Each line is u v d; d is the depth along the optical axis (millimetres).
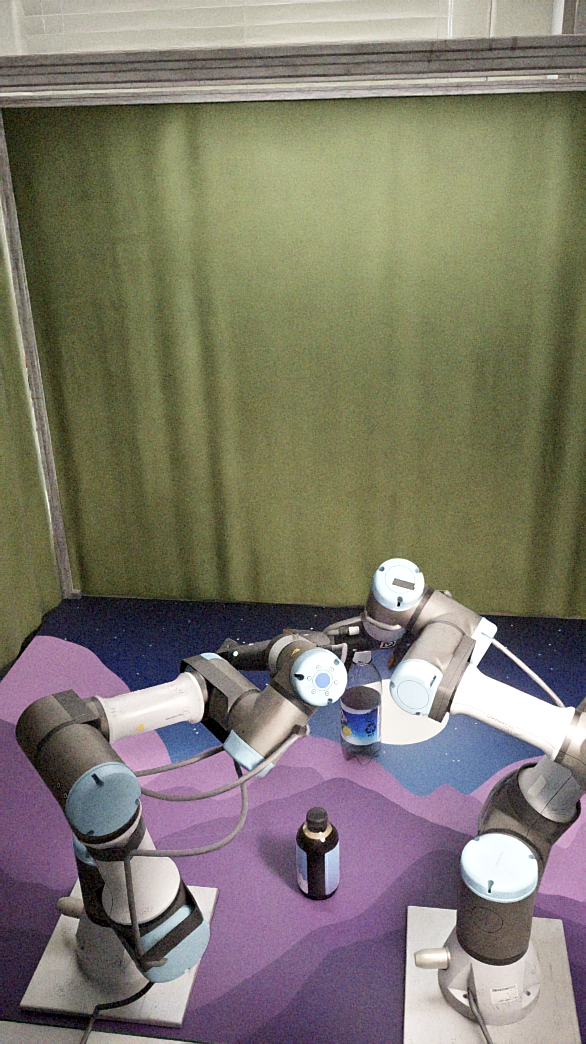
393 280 1698
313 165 1632
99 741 922
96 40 2314
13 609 1851
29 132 1673
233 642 1272
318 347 1774
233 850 1352
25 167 1704
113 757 900
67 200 1722
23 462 1871
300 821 1404
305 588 2017
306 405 1832
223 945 1198
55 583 2033
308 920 1231
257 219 1680
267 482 1906
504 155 1579
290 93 1562
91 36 2307
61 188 1713
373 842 1360
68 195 1718
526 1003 1073
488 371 1743
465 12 2152
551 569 1916
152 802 1452
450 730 1601
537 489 1828
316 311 1744
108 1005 1076
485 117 1558
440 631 1041
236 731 1012
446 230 1651
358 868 1314
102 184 1698
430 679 967
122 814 892
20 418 1841
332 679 1001
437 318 1721
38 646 1891
